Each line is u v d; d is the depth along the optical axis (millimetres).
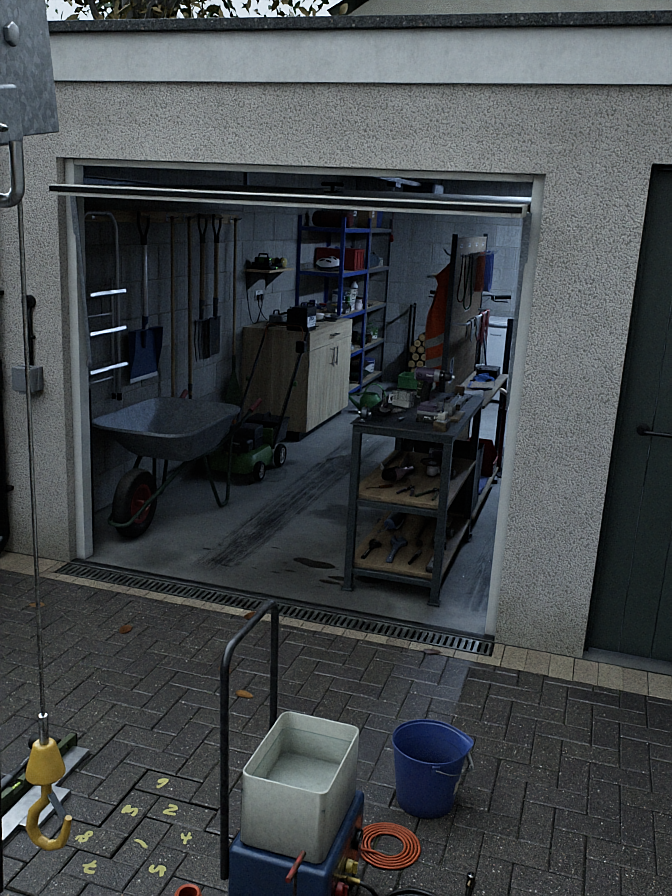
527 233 3441
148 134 3780
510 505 3683
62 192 3816
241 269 6828
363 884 2237
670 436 3451
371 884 2415
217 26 3525
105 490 5296
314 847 2051
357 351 8718
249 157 3667
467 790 2836
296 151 3599
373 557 4374
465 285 5213
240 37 3535
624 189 3254
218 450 6101
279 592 4243
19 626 3775
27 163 3994
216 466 6001
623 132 3209
